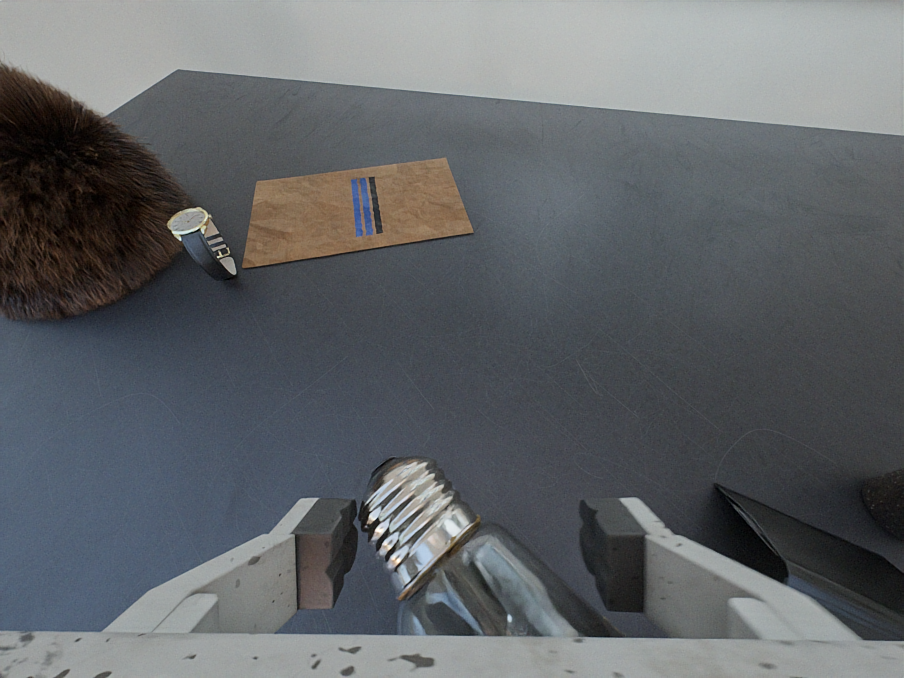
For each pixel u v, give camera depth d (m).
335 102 0.625
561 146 0.545
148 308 0.364
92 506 0.260
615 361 0.331
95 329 0.349
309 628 0.222
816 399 0.310
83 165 0.331
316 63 0.712
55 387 0.313
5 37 0.785
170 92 0.645
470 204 0.463
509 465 0.278
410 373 0.323
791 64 0.579
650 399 0.309
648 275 0.393
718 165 0.517
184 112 0.602
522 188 0.483
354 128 0.574
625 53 0.606
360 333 0.347
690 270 0.398
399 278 0.389
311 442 0.287
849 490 0.268
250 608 0.064
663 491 0.267
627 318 0.359
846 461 0.280
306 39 0.678
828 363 0.331
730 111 0.652
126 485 0.268
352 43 0.669
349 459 0.280
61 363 0.327
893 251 0.416
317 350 0.336
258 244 0.416
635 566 0.071
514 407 0.305
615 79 0.642
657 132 0.571
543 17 0.585
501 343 0.342
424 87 0.714
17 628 0.221
